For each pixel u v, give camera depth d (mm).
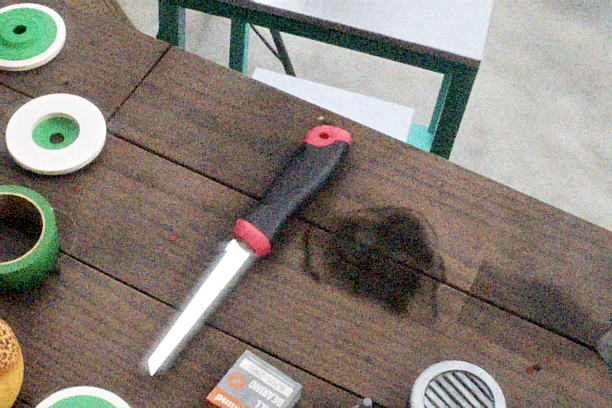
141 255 872
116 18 2046
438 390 767
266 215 877
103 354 808
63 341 812
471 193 952
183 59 1025
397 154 973
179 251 879
